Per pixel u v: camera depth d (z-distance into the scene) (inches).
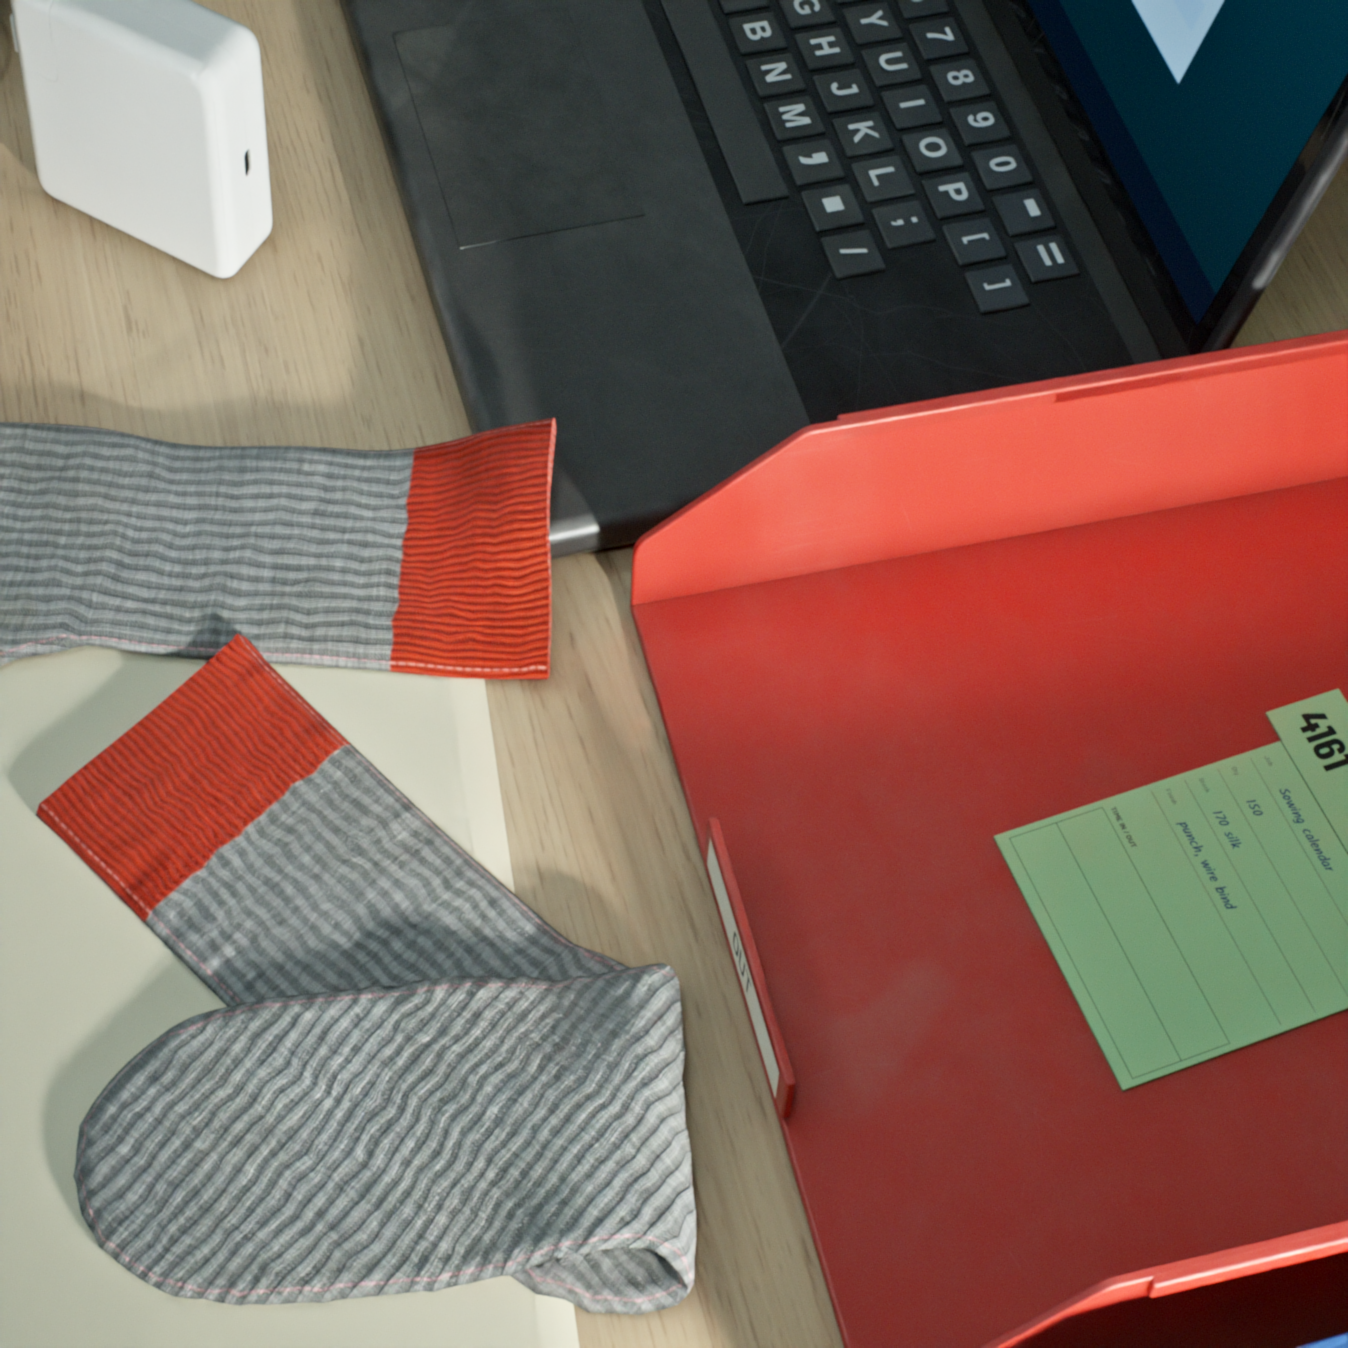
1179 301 33.60
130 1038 28.31
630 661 31.54
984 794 30.51
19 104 36.46
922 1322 26.77
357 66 37.26
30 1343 26.29
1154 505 33.00
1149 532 32.90
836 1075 28.33
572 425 32.77
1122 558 32.64
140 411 33.39
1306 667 31.82
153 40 32.54
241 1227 26.94
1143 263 34.28
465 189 35.02
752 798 30.31
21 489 32.28
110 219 34.94
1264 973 29.29
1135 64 34.46
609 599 32.06
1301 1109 28.39
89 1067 28.09
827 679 31.34
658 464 32.48
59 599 31.25
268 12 37.81
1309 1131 28.24
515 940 29.05
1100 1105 28.29
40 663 31.04
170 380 33.71
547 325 33.71
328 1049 27.98
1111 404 31.41
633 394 33.11
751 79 36.53
